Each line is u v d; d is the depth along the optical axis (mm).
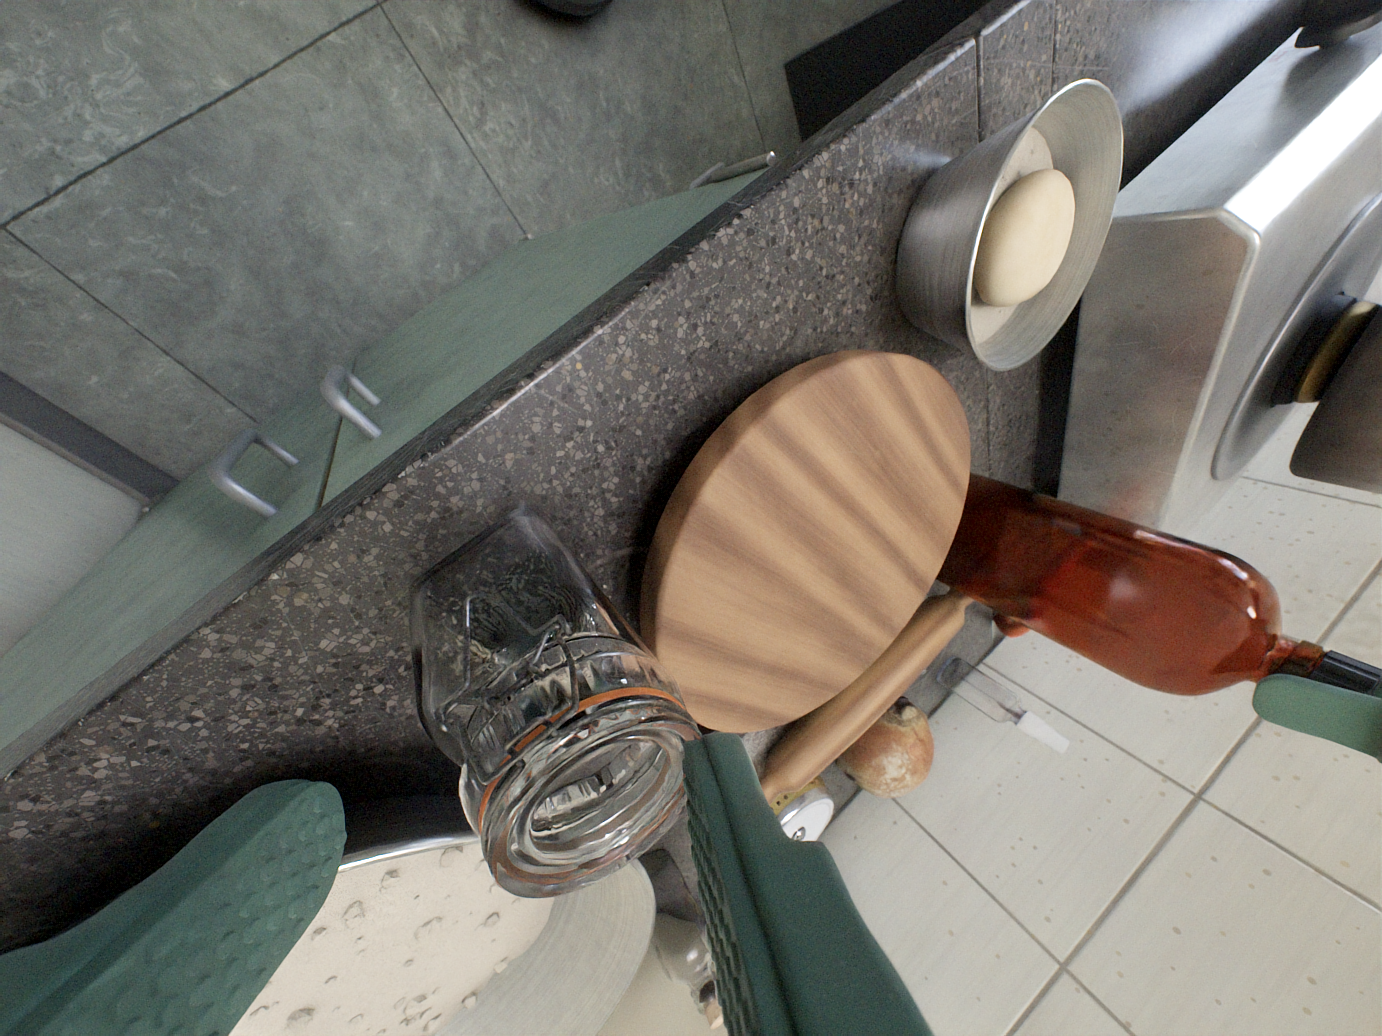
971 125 231
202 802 176
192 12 575
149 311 656
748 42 903
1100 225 238
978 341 260
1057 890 427
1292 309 293
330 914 201
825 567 249
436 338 448
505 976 308
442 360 351
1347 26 264
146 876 177
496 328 337
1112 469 364
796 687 286
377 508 166
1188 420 302
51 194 577
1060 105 200
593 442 197
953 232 204
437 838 161
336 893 201
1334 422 300
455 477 175
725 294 200
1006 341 259
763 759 393
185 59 586
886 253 236
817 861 59
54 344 626
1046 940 411
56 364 633
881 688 372
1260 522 542
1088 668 525
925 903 460
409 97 700
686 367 205
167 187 620
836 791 511
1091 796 457
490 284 545
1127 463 352
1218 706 458
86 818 159
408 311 805
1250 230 228
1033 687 536
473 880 245
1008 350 255
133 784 162
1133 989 374
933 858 479
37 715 216
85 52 549
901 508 264
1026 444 402
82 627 304
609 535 221
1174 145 283
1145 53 274
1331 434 304
